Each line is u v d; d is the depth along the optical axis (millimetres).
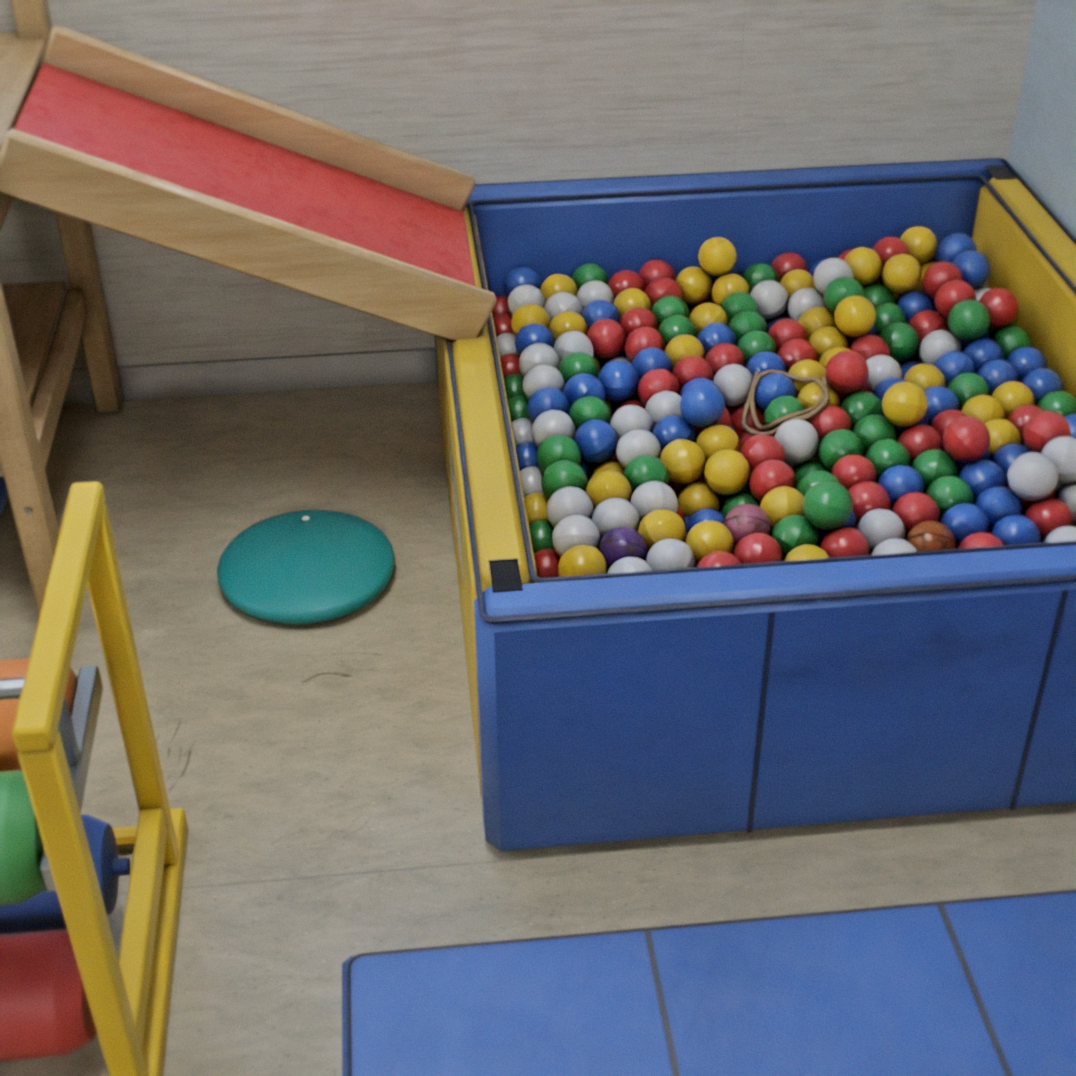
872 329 2889
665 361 2796
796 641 2091
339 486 3076
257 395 3358
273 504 3028
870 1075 1890
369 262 2509
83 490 1854
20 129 2499
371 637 2701
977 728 2225
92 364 3225
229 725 2525
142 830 2115
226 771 2441
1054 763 2285
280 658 2658
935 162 3190
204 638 2703
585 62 3024
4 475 2511
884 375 2757
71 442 3213
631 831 2276
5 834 1695
